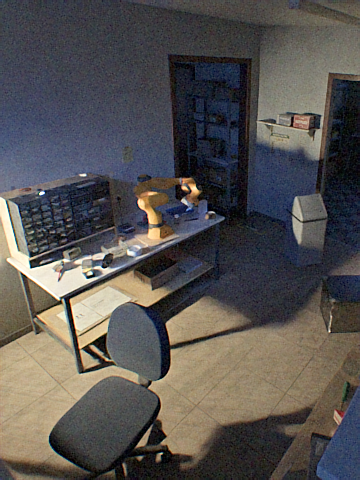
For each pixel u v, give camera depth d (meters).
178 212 3.561
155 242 2.959
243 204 5.122
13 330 2.840
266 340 3.036
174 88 3.533
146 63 3.212
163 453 2.091
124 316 1.956
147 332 1.913
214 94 4.755
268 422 2.361
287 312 3.386
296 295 3.635
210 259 4.156
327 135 4.356
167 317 3.216
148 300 3.136
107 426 1.823
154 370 1.955
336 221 5.361
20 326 2.878
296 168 4.722
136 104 3.237
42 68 2.528
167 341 1.914
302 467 1.401
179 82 6.089
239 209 5.196
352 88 7.754
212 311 3.329
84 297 3.118
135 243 2.957
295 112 4.485
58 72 2.623
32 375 2.574
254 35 4.350
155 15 3.162
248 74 4.430
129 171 3.361
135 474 2.024
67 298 2.362
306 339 3.077
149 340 1.919
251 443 2.227
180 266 3.606
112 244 2.919
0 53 2.304
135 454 2.020
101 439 1.760
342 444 0.397
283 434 2.293
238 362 2.804
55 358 2.724
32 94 2.519
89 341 2.663
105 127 3.044
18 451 2.096
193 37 3.579
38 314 2.890
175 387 2.558
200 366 2.742
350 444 0.398
